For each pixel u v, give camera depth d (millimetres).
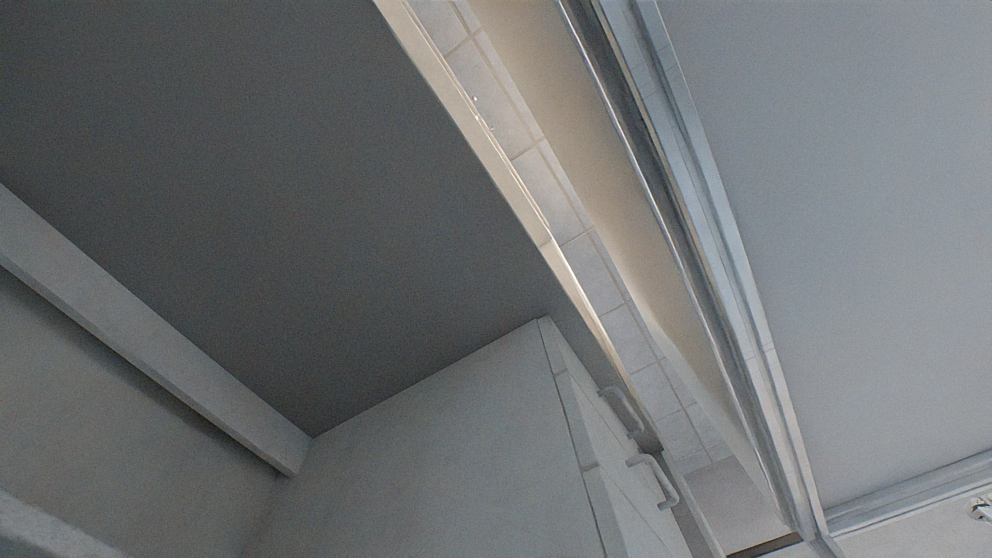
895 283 478
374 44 419
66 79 428
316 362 635
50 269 486
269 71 430
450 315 592
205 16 402
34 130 454
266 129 460
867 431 619
